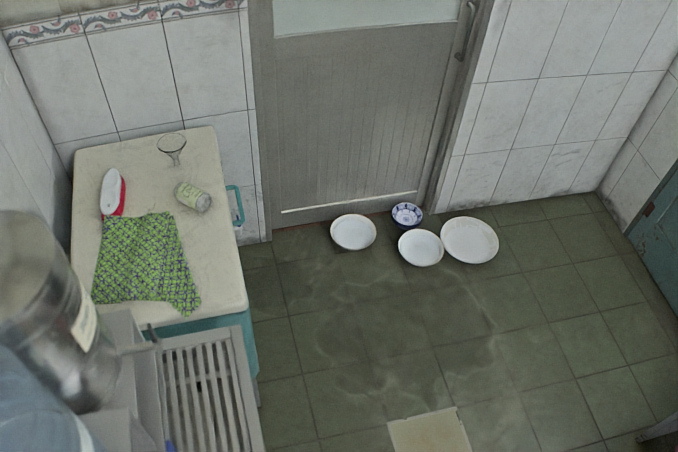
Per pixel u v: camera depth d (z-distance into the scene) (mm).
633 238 2663
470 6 1811
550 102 2245
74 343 942
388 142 2371
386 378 2308
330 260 2619
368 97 2129
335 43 1871
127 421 1037
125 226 1641
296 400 2256
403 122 2285
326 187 2537
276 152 2268
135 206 1688
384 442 2166
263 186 2344
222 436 1285
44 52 1583
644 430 2182
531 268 2608
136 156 1805
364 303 2497
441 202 2704
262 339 2399
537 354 2368
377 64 2000
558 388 2284
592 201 2849
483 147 2416
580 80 2163
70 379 984
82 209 1684
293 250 2648
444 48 1989
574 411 2230
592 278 2583
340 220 2678
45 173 1753
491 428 2194
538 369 2330
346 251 2647
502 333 2422
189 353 1396
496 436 2177
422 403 2251
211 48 1721
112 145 1836
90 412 1106
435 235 2618
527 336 2414
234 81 1853
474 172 2555
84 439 840
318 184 2508
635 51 2073
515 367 2335
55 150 1911
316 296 2514
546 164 2609
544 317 2466
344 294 2521
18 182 1485
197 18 1617
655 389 2279
